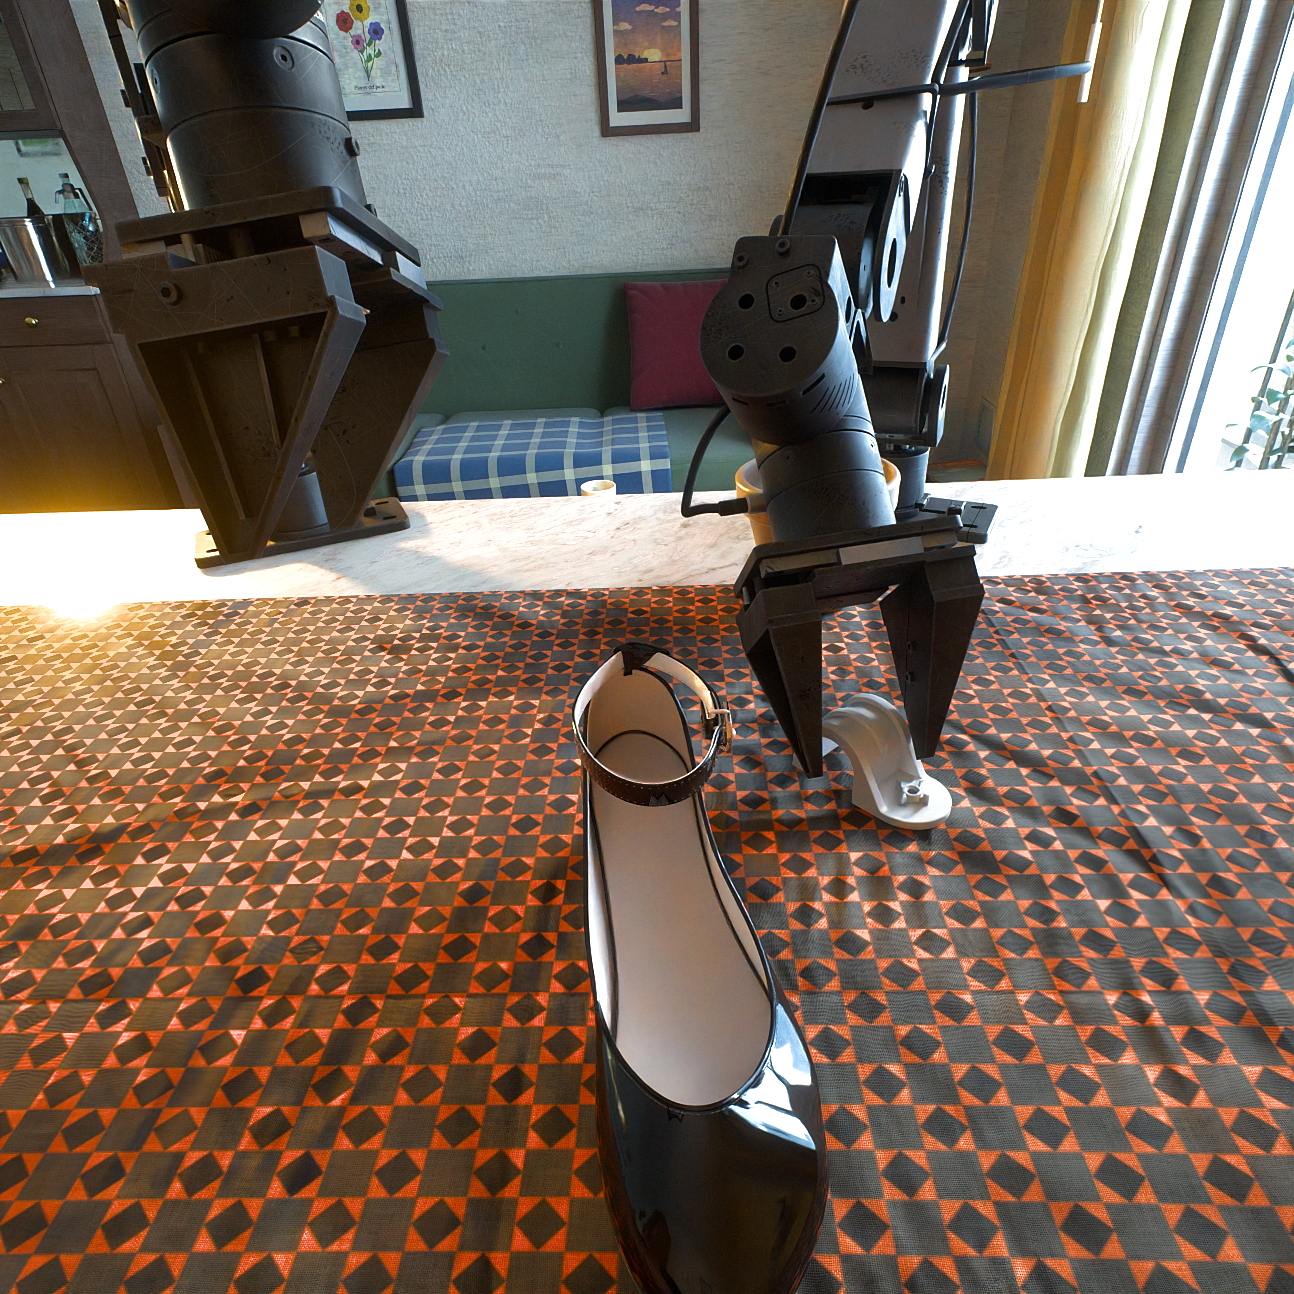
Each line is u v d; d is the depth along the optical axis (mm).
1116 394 2034
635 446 2415
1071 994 332
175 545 796
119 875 415
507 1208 274
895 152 425
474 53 2652
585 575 696
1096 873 386
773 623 381
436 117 2743
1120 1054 310
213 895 400
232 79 270
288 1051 327
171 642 625
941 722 420
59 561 774
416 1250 265
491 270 2969
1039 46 2456
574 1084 309
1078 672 532
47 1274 265
